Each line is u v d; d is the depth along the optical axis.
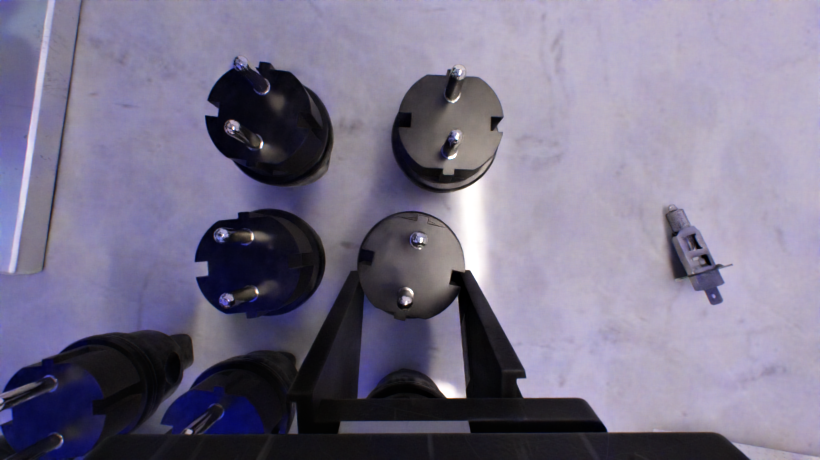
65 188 0.216
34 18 0.199
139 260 0.216
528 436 0.063
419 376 0.179
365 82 0.217
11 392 0.123
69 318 0.216
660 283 0.216
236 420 0.137
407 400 0.079
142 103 0.217
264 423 0.138
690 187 0.216
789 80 0.217
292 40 0.217
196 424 0.122
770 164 0.216
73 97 0.217
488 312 0.108
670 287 0.216
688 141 0.216
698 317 0.215
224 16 0.217
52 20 0.201
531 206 0.216
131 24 0.217
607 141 0.216
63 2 0.206
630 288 0.216
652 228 0.216
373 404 0.078
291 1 0.217
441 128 0.138
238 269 0.137
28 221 0.203
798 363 0.215
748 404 0.215
